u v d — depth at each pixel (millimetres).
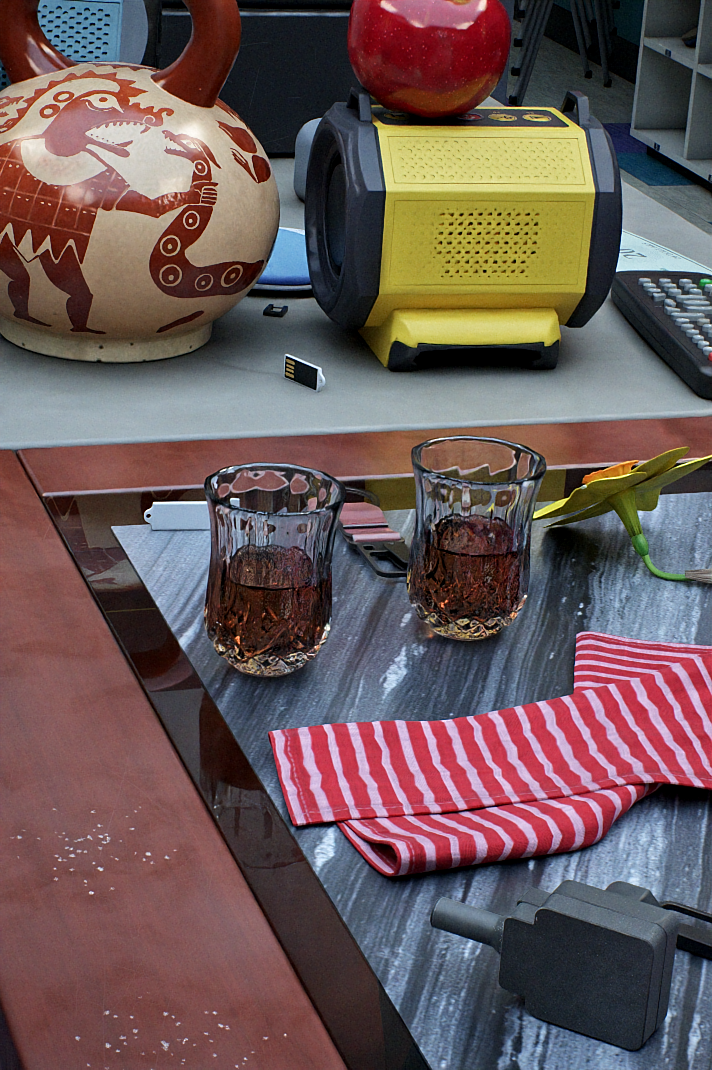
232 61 1252
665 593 1041
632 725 893
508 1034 728
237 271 1259
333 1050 716
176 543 1057
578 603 1026
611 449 1203
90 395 1227
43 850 811
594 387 1289
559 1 7205
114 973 746
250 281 1279
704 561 1077
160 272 1228
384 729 888
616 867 824
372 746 878
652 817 858
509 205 1267
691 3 5873
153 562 1036
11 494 1098
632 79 6753
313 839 828
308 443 1183
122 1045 711
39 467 1131
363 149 1254
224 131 1257
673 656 977
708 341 1321
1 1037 732
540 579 1046
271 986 745
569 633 997
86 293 1229
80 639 963
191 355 1295
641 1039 720
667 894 809
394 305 1283
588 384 1293
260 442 1180
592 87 6666
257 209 1261
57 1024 719
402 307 1286
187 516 1069
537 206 1270
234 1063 706
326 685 938
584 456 1192
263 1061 708
